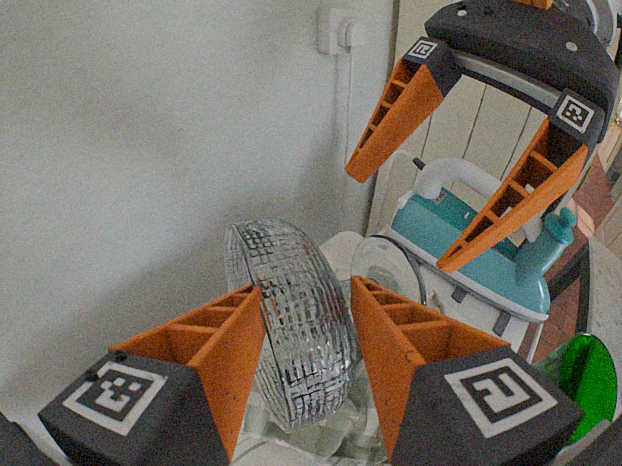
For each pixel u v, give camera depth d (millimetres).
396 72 124
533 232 221
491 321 282
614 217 1039
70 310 309
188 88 287
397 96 133
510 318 281
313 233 732
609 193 1884
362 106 550
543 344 948
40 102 150
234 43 286
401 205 336
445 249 308
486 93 370
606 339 194
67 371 343
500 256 267
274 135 441
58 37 123
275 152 467
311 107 456
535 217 217
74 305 313
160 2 183
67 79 163
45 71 135
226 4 237
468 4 85
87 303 334
